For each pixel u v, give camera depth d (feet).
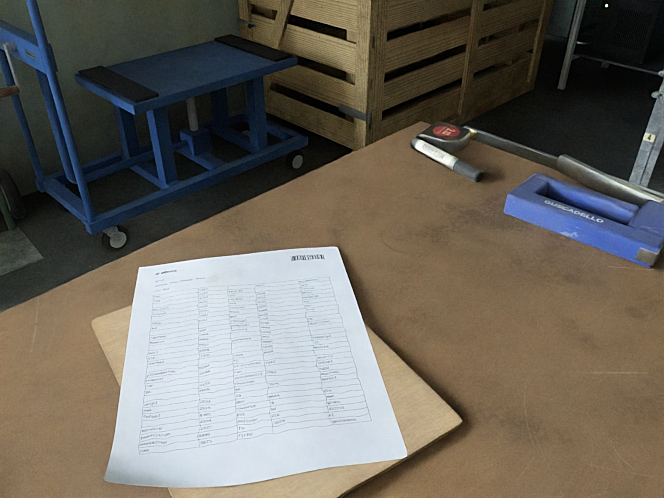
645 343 1.768
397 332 1.800
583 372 1.671
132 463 1.385
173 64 7.309
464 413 1.550
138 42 8.194
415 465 1.422
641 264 2.080
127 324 1.798
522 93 11.121
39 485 1.372
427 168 2.682
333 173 2.637
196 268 2.022
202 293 1.901
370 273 2.040
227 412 1.521
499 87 10.516
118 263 2.078
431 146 2.742
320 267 2.042
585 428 1.513
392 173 2.640
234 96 9.781
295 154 8.351
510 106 10.640
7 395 1.590
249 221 2.308
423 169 2.673
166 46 8.523
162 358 1.682
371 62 7.650
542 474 1.404
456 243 2.193
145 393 1.577
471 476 1.398
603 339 1.781
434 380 1.643
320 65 10.628
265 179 8.348
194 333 1.758
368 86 7.801
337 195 2.477
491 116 10.258
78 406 1.561
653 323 1.840
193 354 1.691
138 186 8.161
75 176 6.107
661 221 2.156
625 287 1.986
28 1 5.099
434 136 2.810
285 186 2.537
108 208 7.680
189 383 1.605
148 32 8.238
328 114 8.655
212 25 8.923
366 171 2.654
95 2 7.557
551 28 14.438
